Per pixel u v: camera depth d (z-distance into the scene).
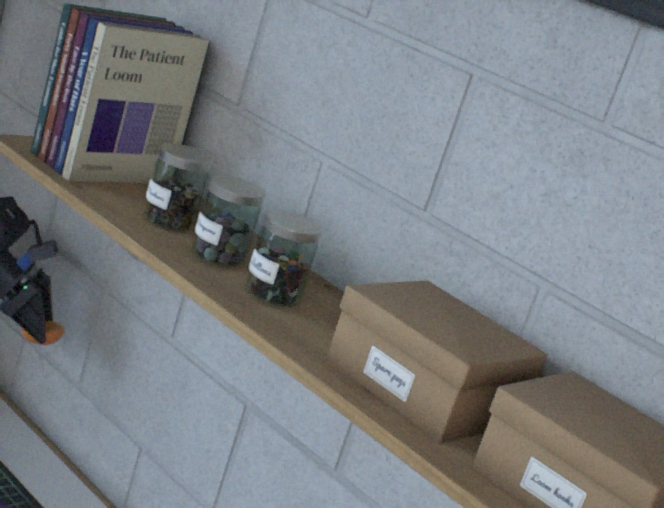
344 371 1.404
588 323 1.394
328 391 1.356
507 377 1.336
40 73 2.199
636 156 1.346
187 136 1.904
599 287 1.382
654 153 1.332
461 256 1.524
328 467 1.704
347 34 1.653
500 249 1.480
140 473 2.014
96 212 1.670
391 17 1.597
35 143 1.819
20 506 1.976
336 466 1.691
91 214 1.676
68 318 2.155
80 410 2.135
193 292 1.522
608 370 1.377
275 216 1.527
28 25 2.226
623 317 1.361
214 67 1.854
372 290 1.404
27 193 2.241
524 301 1.457
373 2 1.622
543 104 1.434
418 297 1.429
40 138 1.809
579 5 1.393
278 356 1.413
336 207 1.677
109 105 1.747
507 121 1.468
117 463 2.059
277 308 1.534
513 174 1.464
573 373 1.344
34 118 2.217
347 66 1.655
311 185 1.711
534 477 1.218
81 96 1.730
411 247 1.582
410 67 1.575
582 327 1.400
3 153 1.837
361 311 1.379
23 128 2.245
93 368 2.103
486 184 1.493
